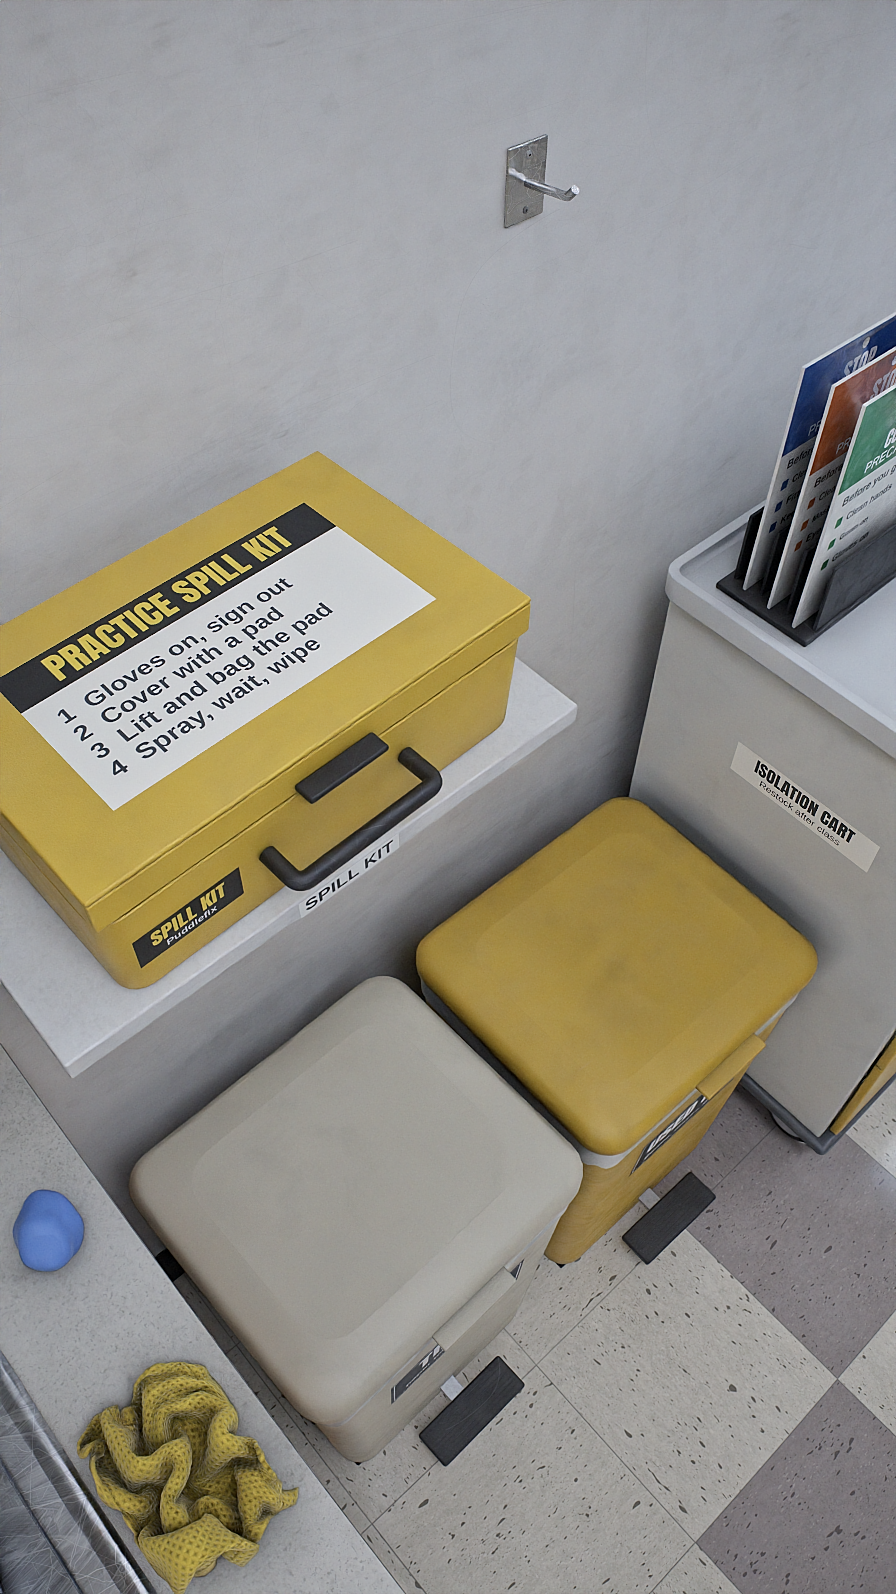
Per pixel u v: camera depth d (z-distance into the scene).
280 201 0.733
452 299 0.892
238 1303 1.138
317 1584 0.742
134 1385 0.784
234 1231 1.177
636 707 1.614
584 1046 1.304
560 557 1.235
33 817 0.631
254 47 0.655
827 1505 1.537
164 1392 0.785
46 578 0.791
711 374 1.216
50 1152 0.920
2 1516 0.915
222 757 0.657
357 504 0.792
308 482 0.806
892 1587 1.476
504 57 0.780
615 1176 1.384
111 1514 0.765
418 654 0.706
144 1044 1.261
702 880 1.441
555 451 1.110
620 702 1.567
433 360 0.919
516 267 0.918
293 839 0.709
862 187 1.192
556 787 1.594
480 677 0.752
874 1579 1.482
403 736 0.727
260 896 0.724
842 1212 1.783
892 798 1.216
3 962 0.710
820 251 1.213
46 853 0.616
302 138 0.715
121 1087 1.284
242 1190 1.203
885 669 1.217
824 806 1.306
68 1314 0.845
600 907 1.415
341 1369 1.101
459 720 0.769
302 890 0.680
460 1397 1.556
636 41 0.852
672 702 1.419
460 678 0.735
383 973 1.579
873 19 1.028
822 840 1.340
